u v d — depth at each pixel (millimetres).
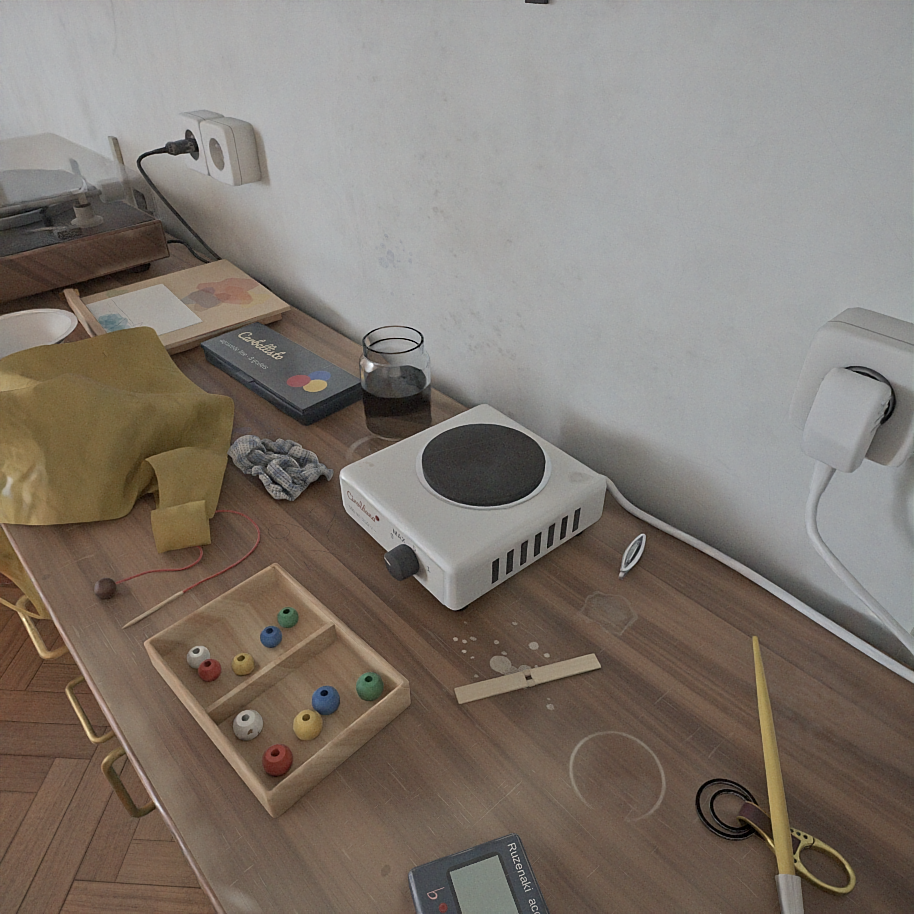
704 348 508
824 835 375
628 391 580
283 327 880
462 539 482
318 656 469
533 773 406
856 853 367
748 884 356
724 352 497
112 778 675
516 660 470
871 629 499
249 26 775
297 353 776
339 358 813
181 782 402
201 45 873
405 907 349
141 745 421
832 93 379
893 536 458
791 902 339
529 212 580
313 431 692
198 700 442
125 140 1204
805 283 433
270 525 581
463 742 422
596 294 563
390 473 543
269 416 714
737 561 534
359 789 399
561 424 659
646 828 379
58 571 539
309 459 634
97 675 462
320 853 370
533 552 513
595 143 505
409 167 671
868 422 378
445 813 387
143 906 1006
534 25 502
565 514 517
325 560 547
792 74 390
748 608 504
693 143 450
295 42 724
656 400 561
